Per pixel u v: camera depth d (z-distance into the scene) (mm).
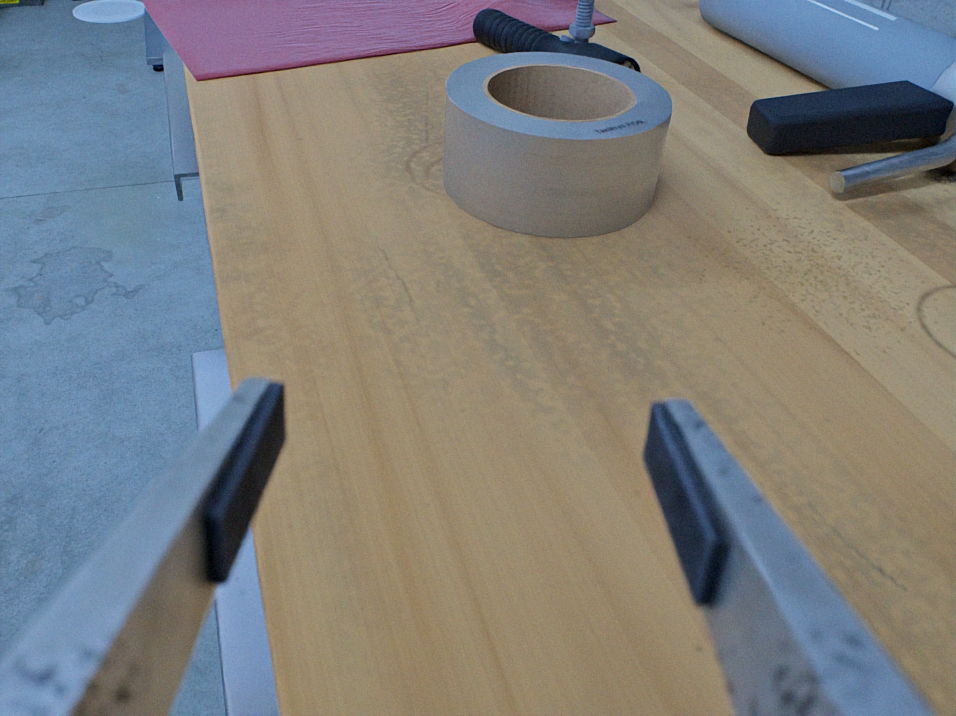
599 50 488
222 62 528
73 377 1598
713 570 88
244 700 297
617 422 283
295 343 307
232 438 96
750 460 272
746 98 533
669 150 462
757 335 328
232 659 309
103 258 1931
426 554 235
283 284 337
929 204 428
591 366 306
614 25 642
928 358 322
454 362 303
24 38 3068
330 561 231
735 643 82
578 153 351
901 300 354
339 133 455
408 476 258
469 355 307
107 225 2048
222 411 103
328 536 238
